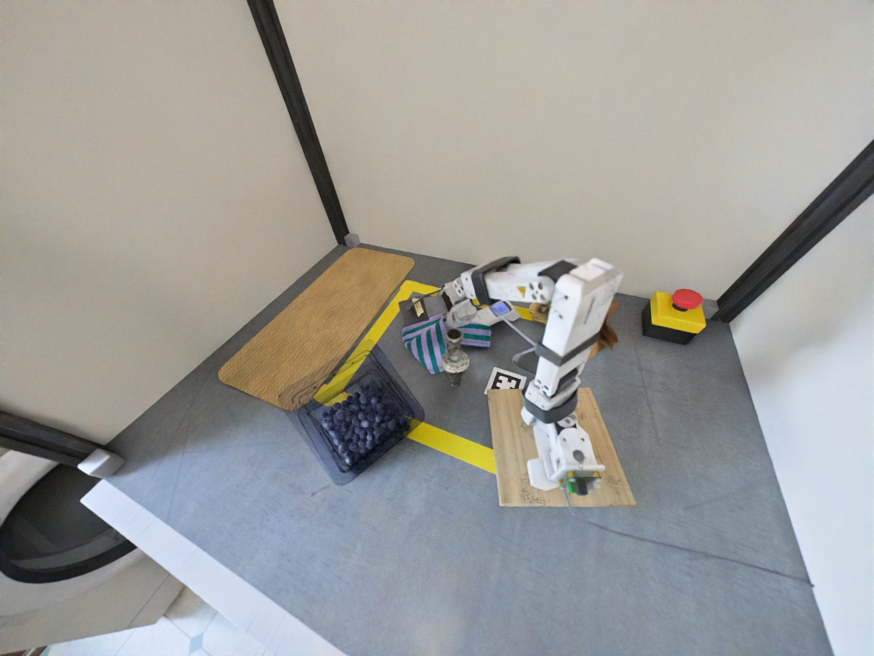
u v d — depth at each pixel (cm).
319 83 52.1
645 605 28.7
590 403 42.1
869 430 28.0
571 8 34.5
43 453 35.8
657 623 27.9
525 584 30.2
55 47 30.8
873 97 31.0
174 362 49.0
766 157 37.1
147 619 91.2
